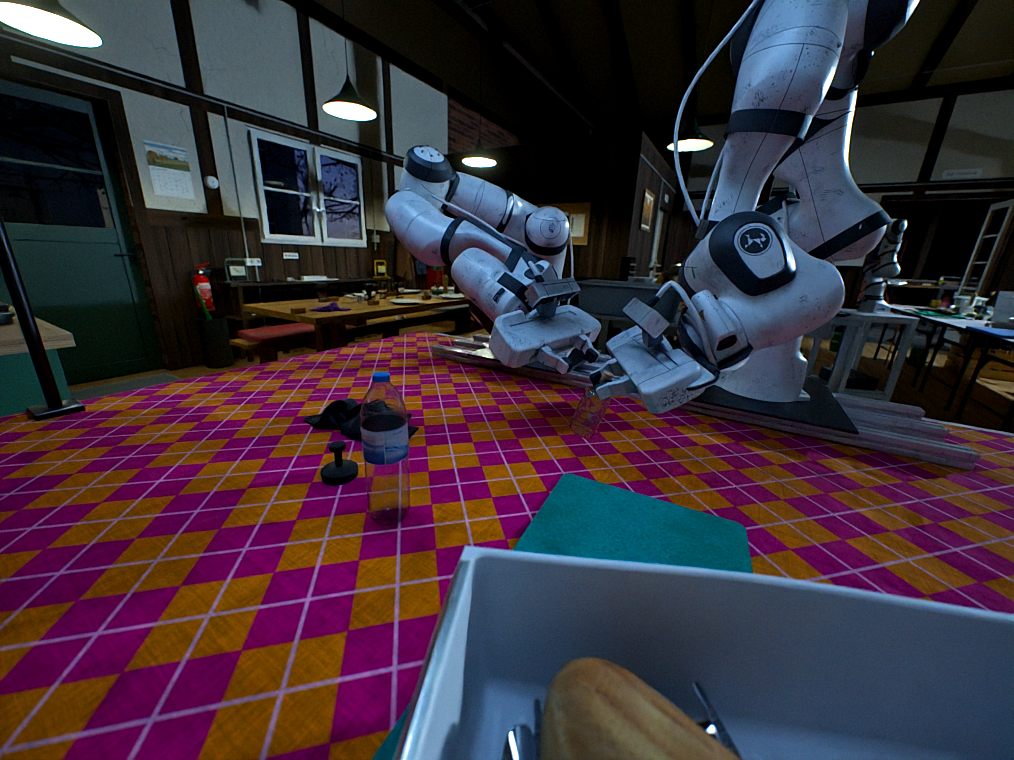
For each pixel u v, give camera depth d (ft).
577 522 1.475
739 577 0.807
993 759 0.790
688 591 0.815
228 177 12.112
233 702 0.860
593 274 17.353
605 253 16.866
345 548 1.315
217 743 0.788
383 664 0.952
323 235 15.137
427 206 2.630
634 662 0.846
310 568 1.228
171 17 10.341
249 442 1.997
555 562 0.823
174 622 1.036
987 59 16.074
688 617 0.822
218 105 11.554
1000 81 16.629
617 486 1.739
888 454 2.144
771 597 0.802
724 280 1.598
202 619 1.047
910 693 0.788
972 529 1.542
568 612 0.840
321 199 14.800
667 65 19.783
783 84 1.528
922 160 18.325
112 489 1.577
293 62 13.112
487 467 1.851
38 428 2.055
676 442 2.186
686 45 18.134
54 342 3.546
